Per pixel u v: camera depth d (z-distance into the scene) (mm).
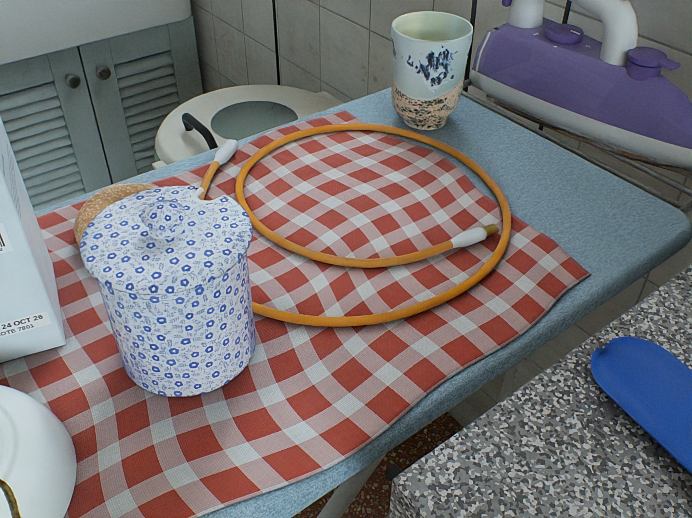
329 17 1237
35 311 420
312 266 512
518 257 523
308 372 432
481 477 327
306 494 371
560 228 554
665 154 640
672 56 745
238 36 1551
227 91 1241
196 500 361
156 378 402
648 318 413
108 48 1566
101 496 362
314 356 442
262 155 626
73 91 1568
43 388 418
